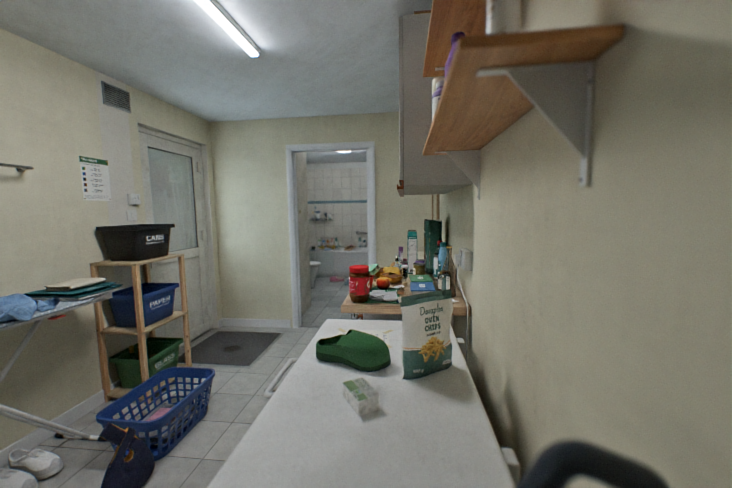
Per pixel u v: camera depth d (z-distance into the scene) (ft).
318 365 3.431
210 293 12.100
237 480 1.980
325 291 17.551
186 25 5.694
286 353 9.998
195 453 5.913
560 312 2.019
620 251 1.455
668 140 1.188
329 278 20.875
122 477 4.851
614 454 0.976
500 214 3.270
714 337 1.015
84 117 7.162
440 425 2.451
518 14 1.816
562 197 1.986
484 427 2.420
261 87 8.602
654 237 1.257
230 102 9.742
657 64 1.238
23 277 6.002
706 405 1.043
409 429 2.412
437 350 3.168
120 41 6.187
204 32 5.926
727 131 0.971
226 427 6.612
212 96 9.211
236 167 11.827
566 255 1.941
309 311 14.120
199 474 5.438
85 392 7.155
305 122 11.357
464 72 1.750
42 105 6.331
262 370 8.955
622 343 1.445
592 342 1.676
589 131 1.668
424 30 4.448
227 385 8.211
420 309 3.076
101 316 7.416
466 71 1.738
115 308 7.541
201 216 11.590
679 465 1.147
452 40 2.983
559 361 2.035
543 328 2.268
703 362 1.053
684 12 1.118
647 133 1.290
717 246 1.004
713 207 1.016
